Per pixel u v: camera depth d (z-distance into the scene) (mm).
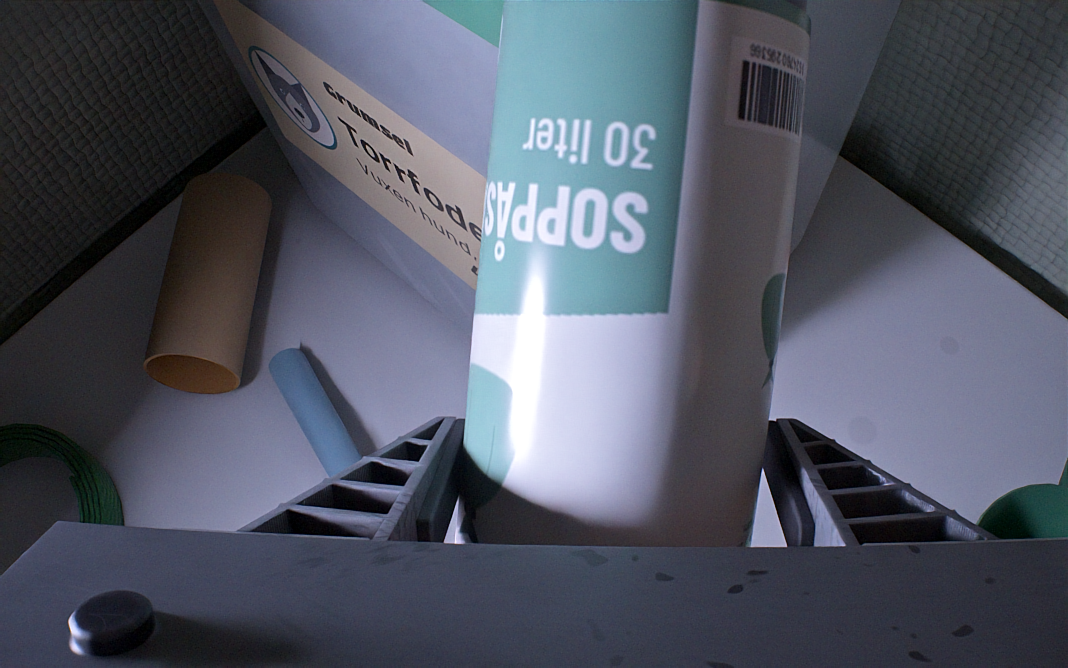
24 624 62
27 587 67
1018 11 366
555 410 116
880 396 410
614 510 115
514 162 120
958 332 422
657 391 114
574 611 65
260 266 446
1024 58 381
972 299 430
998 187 446
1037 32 366
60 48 435
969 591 64
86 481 394
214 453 419
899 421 404
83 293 466
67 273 532
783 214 120
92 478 396
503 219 122
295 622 64
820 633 61
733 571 69
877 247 447
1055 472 387
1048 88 381
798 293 438
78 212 511
